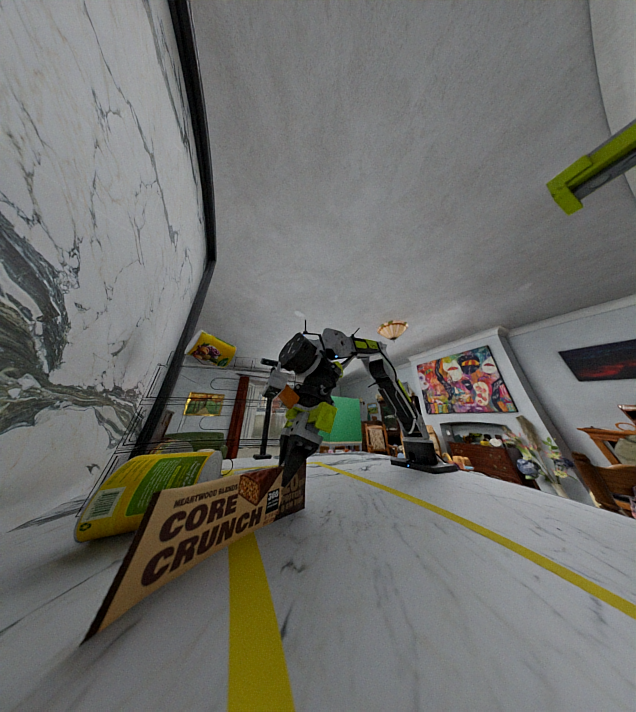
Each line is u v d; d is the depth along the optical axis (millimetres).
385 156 1191
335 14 897
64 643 143
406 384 4536
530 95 1087
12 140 210
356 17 901
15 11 221
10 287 215
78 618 156
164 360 614
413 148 1171
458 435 3209
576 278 2152
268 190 1337
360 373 5539
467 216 1504
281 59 961
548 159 1287
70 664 132
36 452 292
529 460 2416
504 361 2890
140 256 378
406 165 1229
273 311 2655
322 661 115
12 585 203
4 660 145
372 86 1007
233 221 1530
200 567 175
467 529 248
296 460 247
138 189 353
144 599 157
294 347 295
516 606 160
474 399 3061
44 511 352
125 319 371
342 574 162
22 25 224
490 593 165
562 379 2662
